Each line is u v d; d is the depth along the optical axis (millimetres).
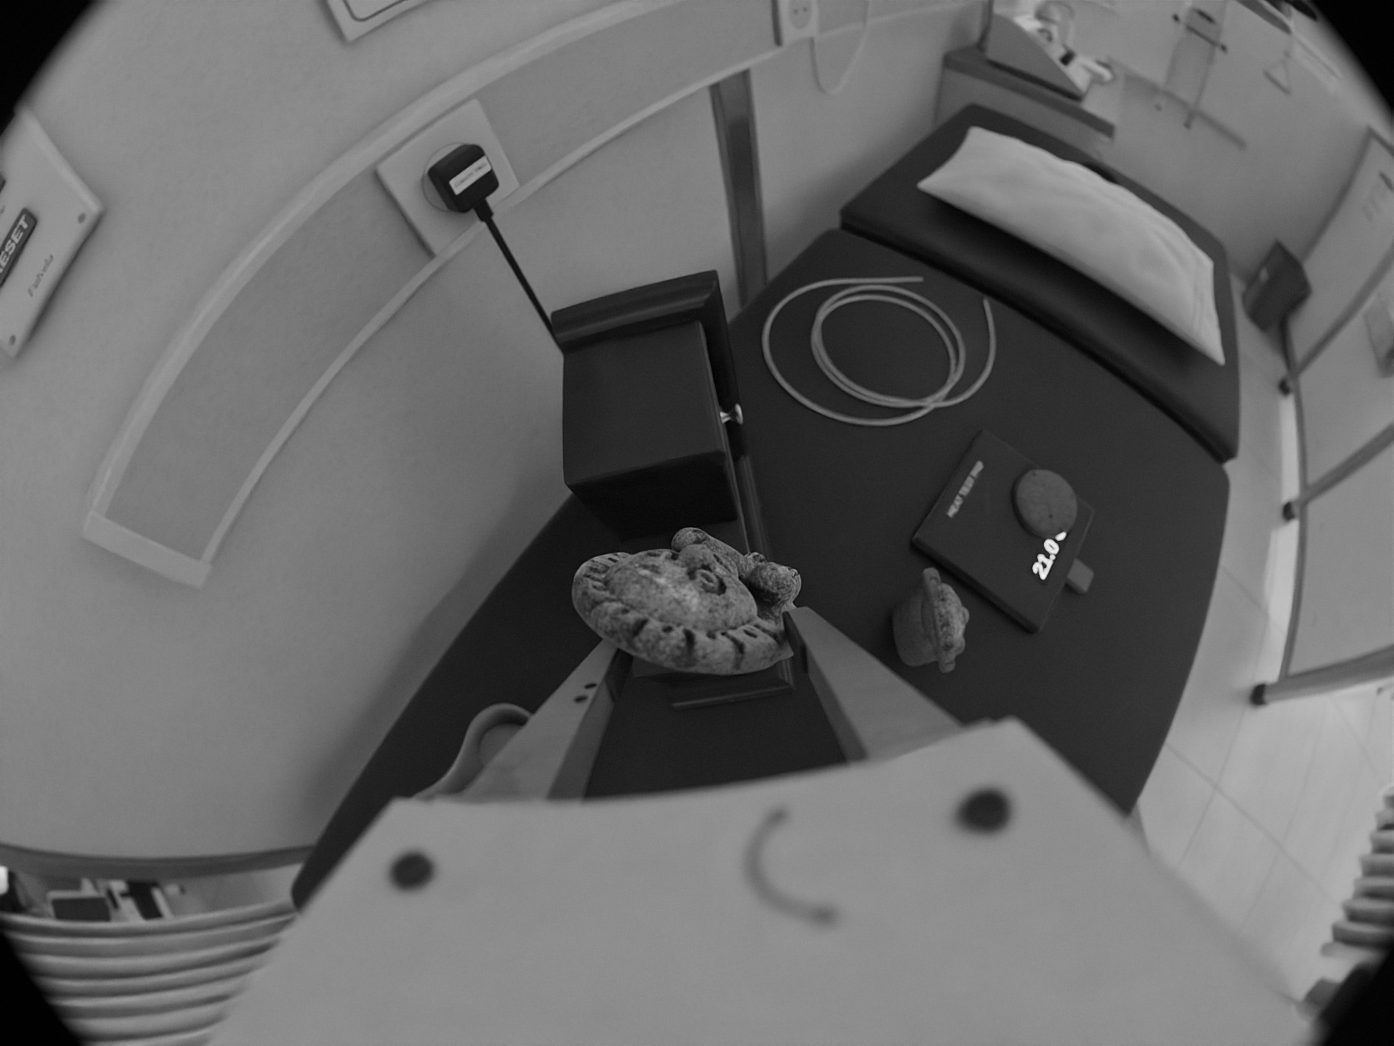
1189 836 704
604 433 265
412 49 187
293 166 185
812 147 625
